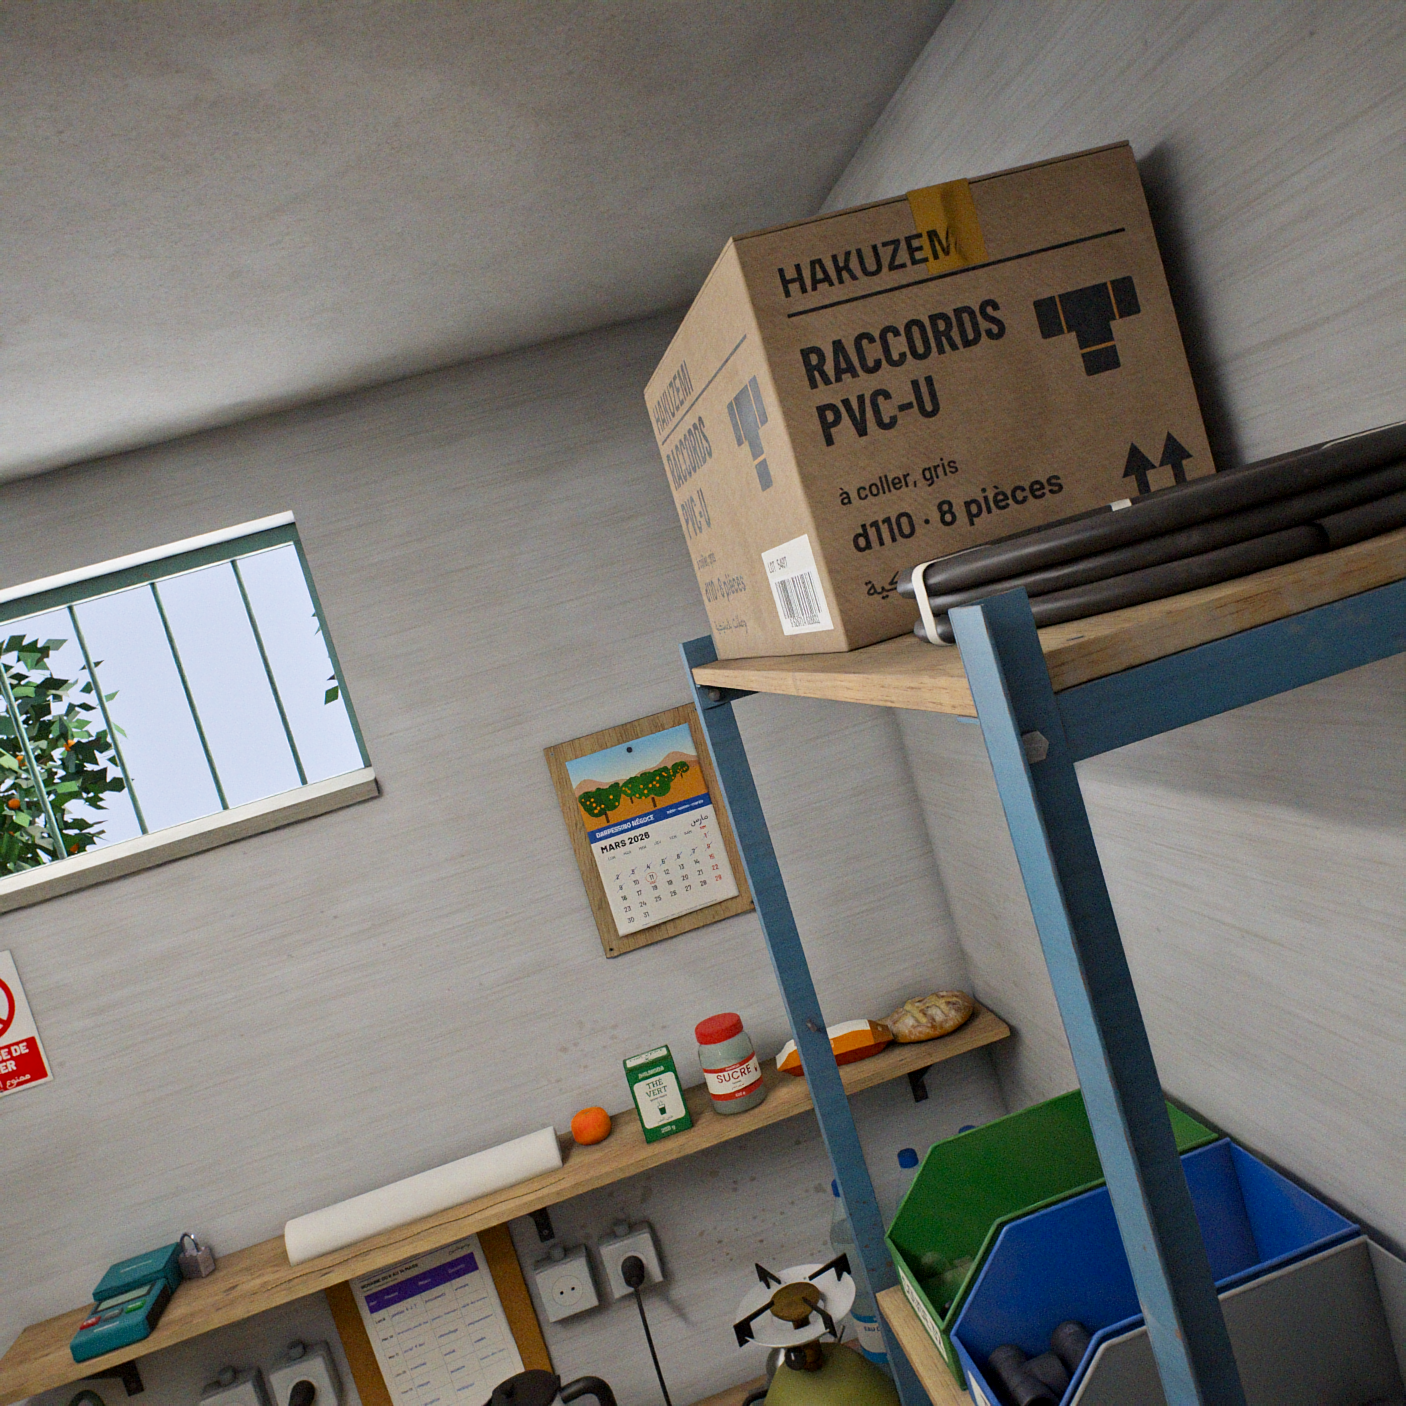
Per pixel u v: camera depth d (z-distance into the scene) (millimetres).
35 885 1755
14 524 1753
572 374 1873
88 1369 1613
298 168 1044
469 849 1869
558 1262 1876
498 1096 1887
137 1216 1808
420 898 1860
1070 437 855
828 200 1568
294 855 1828
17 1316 1785
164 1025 1806
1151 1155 500
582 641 1887
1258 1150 1193
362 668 1836
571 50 982
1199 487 546
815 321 817
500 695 1870
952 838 1863
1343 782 893
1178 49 831
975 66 1103
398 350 1676
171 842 1783
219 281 1241
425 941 1863
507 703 1872
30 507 1756
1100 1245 1149
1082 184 853
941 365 835
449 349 1748
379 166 1088
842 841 1963
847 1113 1336
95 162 933
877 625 830
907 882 1983
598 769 1884
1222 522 549
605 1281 1922
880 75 1224
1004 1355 1116
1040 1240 1139
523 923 1886
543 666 1879
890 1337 1352
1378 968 918
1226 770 1044
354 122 993
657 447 1897
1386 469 566
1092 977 494
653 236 1516
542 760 1883
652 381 1185
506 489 1862
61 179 943
